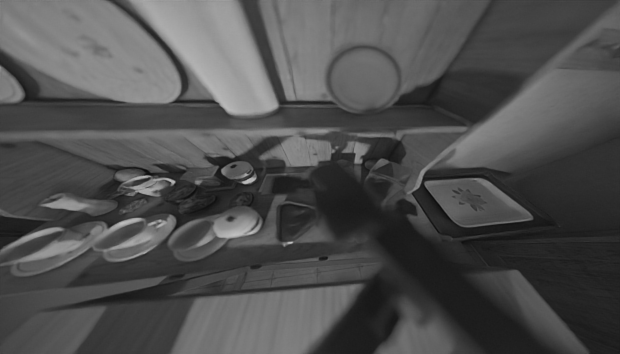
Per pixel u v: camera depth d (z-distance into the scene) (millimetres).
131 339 230
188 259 328
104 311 253
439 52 288
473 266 401
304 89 327
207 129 221
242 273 795
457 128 277
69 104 270
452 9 235
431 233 415
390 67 285
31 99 288
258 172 585
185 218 418
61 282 297
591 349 562
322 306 269
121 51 233
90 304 276
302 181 256
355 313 140
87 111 255
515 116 524
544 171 1008
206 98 322
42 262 316
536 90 431
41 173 378
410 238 101
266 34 238
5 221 789
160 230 384
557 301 640
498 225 593
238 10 167
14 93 254
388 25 244
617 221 765
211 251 342
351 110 299
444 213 627
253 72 214
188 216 423
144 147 433
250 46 194
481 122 264
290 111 302
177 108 287
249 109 249
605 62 360
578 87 437
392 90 301
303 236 392
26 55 217
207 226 384
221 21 158
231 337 236
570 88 437
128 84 271
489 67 241
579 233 725
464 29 260
